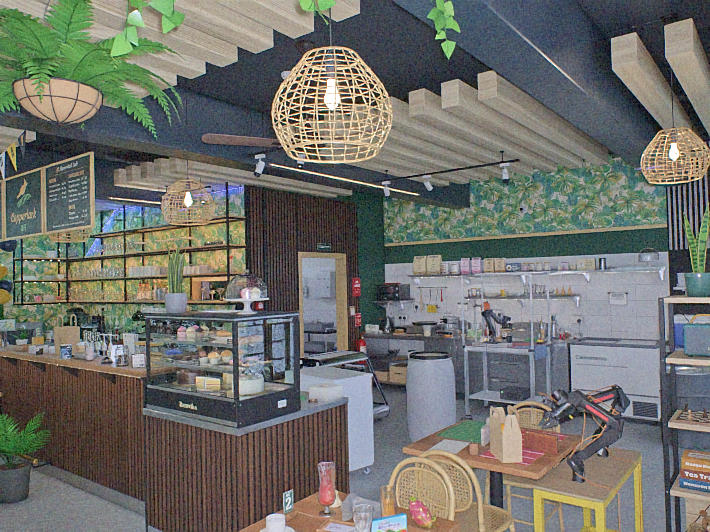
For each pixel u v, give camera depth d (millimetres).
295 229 7708
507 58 2723
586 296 7436
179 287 3859
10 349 5369
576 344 6829
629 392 6468
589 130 4115
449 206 8272
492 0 2224
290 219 7653
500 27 2383
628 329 7122
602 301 7314
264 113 5144
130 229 8113
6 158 6007
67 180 4422
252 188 7121
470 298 8157
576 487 2849
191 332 3820
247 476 3253
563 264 7428
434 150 5423
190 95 4503
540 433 3138
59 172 4504
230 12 2709
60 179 4494
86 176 4238
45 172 4648
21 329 7143
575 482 2918
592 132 4175
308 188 7406
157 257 8269
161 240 7857
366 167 6132
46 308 9583
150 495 3781
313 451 3709
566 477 2994
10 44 1664
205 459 3413
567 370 6912
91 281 9450
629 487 4536
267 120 5172
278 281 7418
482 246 8344
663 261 6882
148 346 3786
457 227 8597
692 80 3592
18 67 1826
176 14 1427
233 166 5086
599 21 3449
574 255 7531
